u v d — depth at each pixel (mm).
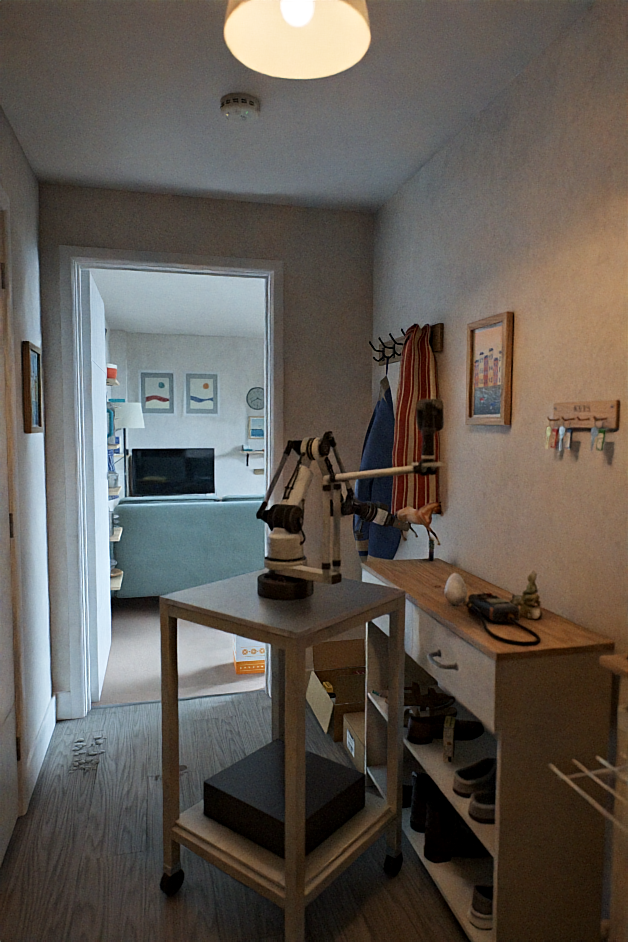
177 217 2848
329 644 3074
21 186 2347
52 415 2783
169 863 1792
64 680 2881
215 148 2356
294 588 1716
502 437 1961
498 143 1959
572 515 1636
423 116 2103
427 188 2469
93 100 2010
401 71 1836
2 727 1954
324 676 3050
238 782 1808
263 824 1673
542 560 1766
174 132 2228
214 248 2897
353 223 3047
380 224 2984
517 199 1862
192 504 4430
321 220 3008
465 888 1739
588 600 1580
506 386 1892
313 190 2774
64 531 2832
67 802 2250
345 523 3153
